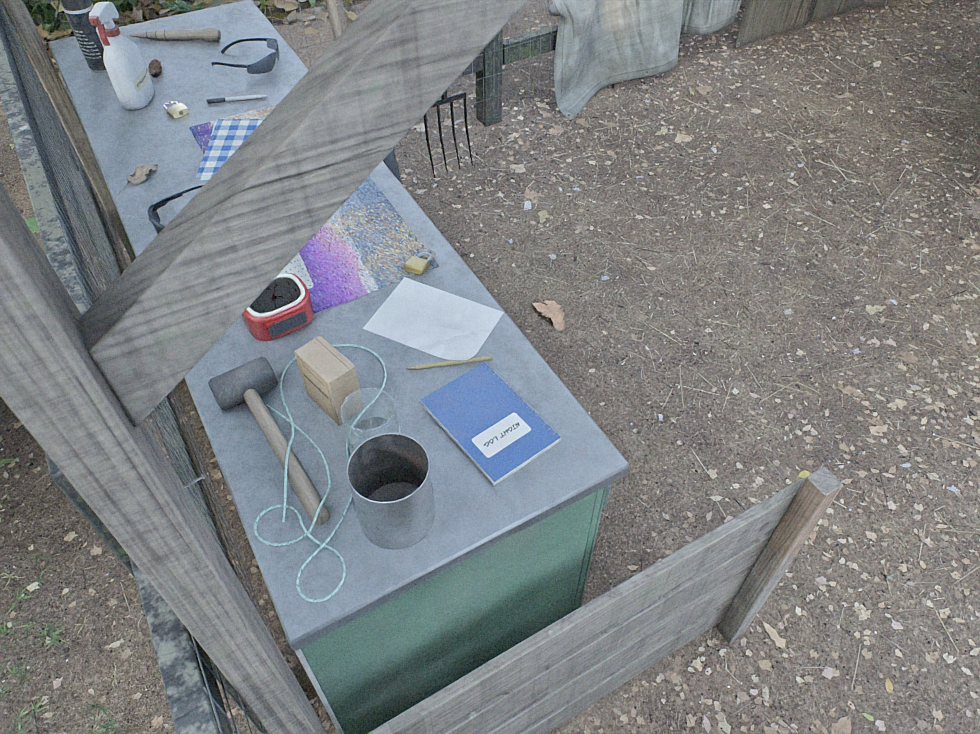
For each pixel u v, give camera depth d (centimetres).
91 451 46.8
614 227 286.9
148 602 82.9
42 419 43.4
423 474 108.1
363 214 155.2
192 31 200.8
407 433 119.2
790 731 170.9
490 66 312.0
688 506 208.0
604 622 130.1
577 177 307.8
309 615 100.0
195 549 58.9
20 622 186.7
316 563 104.8
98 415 45.2
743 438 223.1
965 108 341.3
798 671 179.4
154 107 181.3
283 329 130.4
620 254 276.8
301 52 373.9
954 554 199.1
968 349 246.6
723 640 184.0
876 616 188.3
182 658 79.0
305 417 121.2
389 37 41.4
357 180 46.6
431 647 129.8
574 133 328.8
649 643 159.1
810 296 262.5
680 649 182.5
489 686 120.4
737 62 368.8
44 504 207.6
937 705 174.9
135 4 423.3
